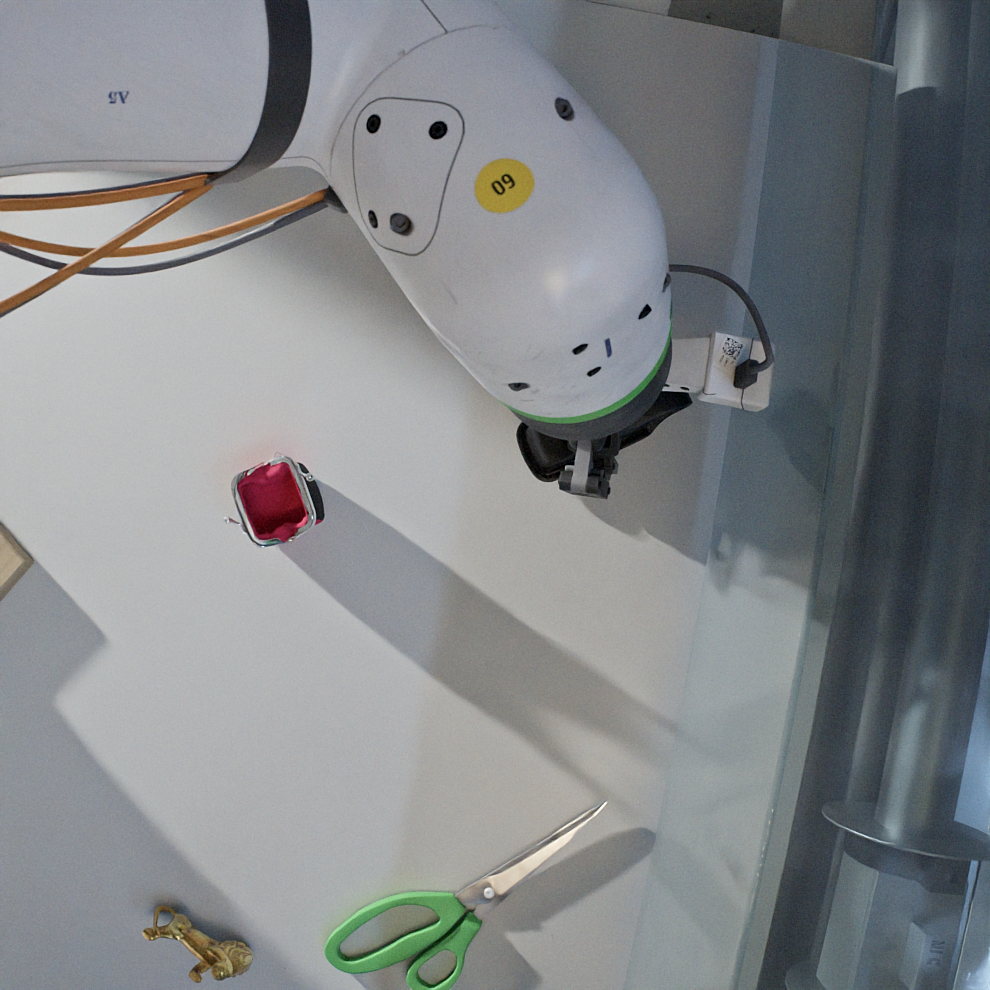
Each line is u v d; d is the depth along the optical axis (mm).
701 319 651
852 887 559
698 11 1088
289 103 303
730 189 658
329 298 651
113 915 618
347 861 622
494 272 288
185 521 639
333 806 625
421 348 648
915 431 649
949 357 586
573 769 628
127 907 618
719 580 637
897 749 559
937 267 657
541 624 635
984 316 563
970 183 585
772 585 637
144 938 617
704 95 664
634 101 663
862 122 663
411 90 300
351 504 640
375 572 637
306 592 636
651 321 344
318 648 633
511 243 284
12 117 247
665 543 639
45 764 626
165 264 386
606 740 629
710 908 620
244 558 637
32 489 640
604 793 626
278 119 305
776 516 641
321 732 629
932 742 540
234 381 646
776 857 623
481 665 633
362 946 618
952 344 584
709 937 619
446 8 310
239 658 632
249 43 280
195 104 282
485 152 290
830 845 632
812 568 638
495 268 287
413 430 644
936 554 562
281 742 628
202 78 276
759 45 667
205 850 622
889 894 527
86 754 626
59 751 626
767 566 638
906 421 653
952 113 666
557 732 629
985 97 582
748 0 1042
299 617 635
